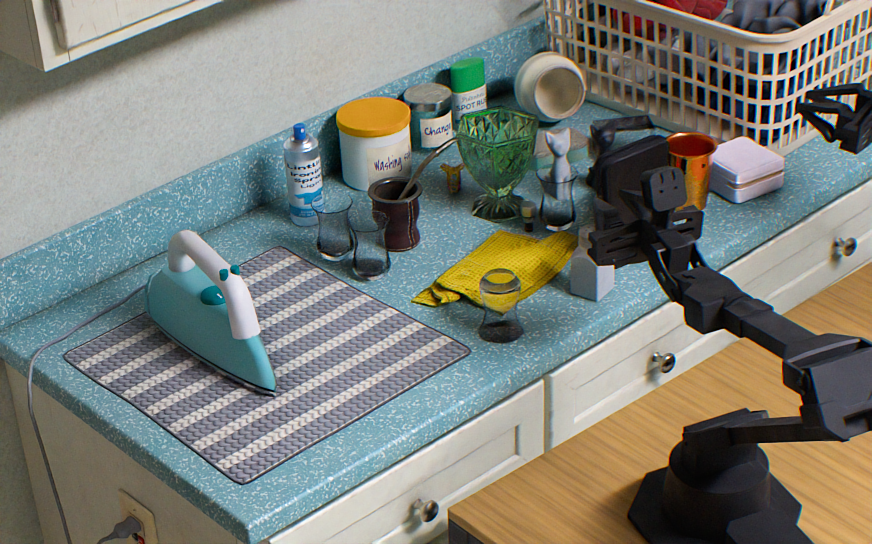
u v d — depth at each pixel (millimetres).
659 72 2581
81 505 2467
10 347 2389
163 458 2120
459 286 2310
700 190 2394
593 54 2821
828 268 2567
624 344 2317
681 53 2522
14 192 2378
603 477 2135
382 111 2581
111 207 2489
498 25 2797
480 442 2215
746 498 1954
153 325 2372
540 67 2645
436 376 2177
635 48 2729
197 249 2238
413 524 2205
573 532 2058
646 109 2647
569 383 2278
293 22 2539
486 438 2219
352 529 2146
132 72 2407
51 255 2421
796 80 2435
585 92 2744
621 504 2086
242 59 2513
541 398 2254
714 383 2260
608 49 2649
